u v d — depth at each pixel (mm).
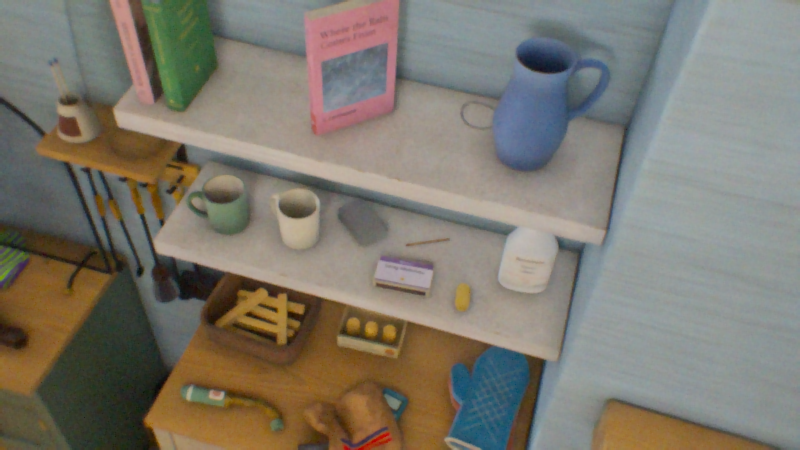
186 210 1621
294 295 1931
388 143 1279
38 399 1916
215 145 1297
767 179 956
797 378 1204
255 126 1295
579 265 1545
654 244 1087
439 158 1260
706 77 880
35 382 1872
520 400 1736
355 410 1738
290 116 1314
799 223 991
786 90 866
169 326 2352
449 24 1284
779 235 1013
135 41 1226
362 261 1549
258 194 1657
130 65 1268
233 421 1750
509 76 1323
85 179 1919
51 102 1741
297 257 1550
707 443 1337
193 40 1282
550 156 1227
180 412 1761
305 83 1371
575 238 1203
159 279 2026
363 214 1590
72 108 1561
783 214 987
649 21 1182
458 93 1367
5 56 1676
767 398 1260
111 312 2127
